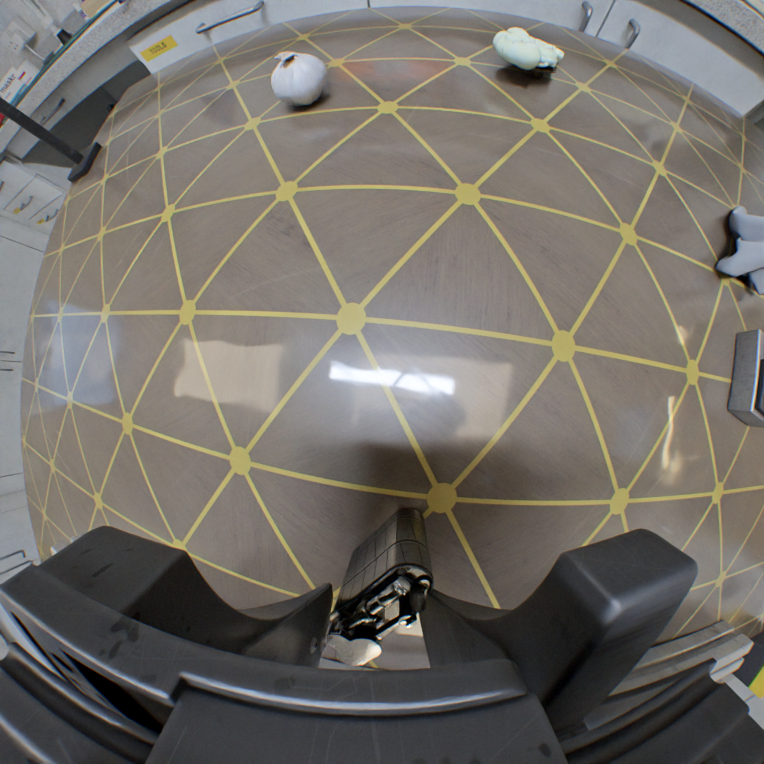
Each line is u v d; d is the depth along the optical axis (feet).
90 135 1.535
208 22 0.588
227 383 0.492
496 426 0.438
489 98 0.462
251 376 0.487
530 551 0.418
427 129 0.474
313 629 0.218
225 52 0.590
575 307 0.429
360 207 0.479
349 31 0.524
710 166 0.376
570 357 0.427
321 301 0.478
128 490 0.520
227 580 0.479
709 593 0.333
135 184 0.575
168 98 0.603
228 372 0.493
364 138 0.488
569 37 0.439
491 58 0.466
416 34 0.496
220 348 0.497
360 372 0.465
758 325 0.353
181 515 0.497
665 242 0.403
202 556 0.488
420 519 0.415
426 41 0.491
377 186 0.478
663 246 0.404
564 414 0.424
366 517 0.454
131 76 1.375
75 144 1.415
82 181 0.644
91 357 0.555
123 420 0.527
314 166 0.496
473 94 0.466
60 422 0.573
